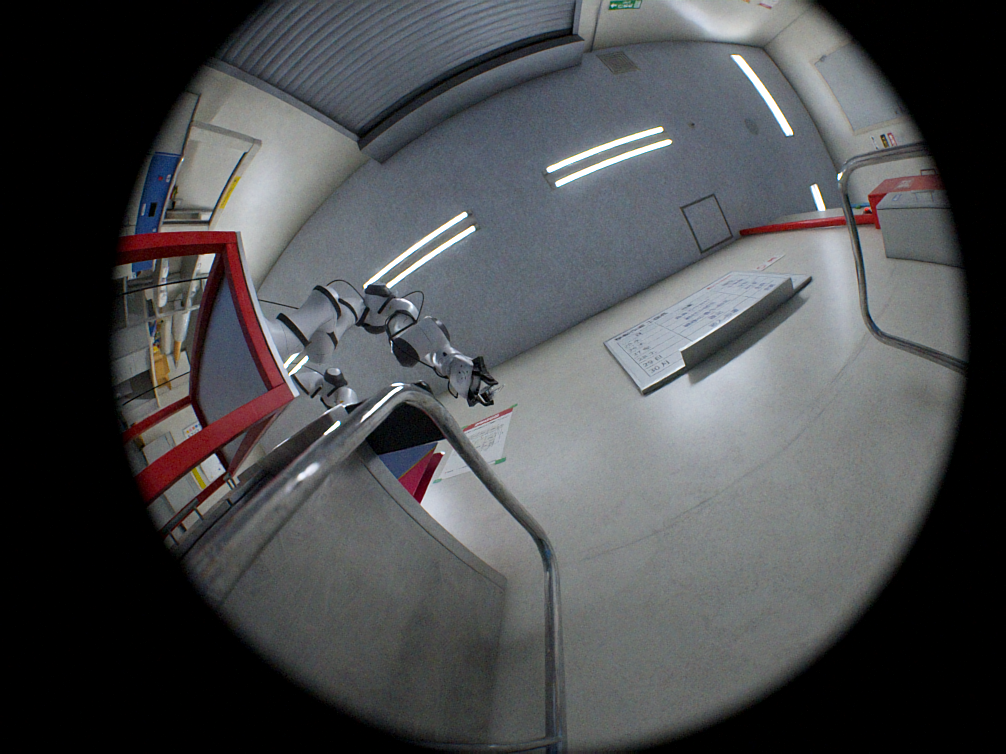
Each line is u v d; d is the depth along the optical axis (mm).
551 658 149
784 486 262
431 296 2175
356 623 107
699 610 173
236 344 308
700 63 1519
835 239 766
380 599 159
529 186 1970
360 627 106
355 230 2052
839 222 796
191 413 1460
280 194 1366
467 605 255
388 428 321
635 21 1152
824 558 103
